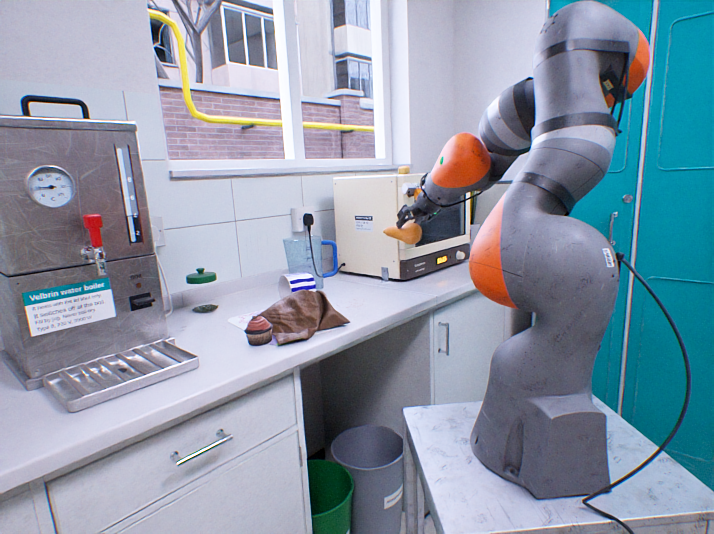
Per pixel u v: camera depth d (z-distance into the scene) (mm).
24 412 765
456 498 735
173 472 824
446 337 1435
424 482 814
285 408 1007
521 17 2066
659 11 1309
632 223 1460
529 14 2041
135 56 1215
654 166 1389
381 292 1429
